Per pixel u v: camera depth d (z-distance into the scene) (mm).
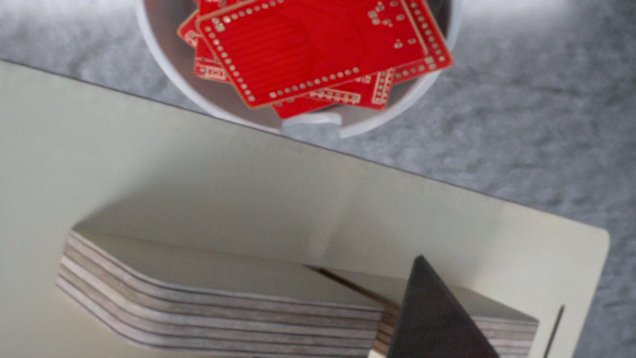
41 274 123
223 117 292
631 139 464
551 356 224
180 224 136
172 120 130
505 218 192
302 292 130
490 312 165
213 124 135
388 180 164
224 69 275
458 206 180
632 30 430
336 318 132
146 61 487
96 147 123
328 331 131
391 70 267
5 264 119
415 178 169
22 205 118
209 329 116
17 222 118
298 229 153
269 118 297
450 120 477
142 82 494
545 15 435
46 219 121
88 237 122
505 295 201
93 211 126
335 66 268
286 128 496
